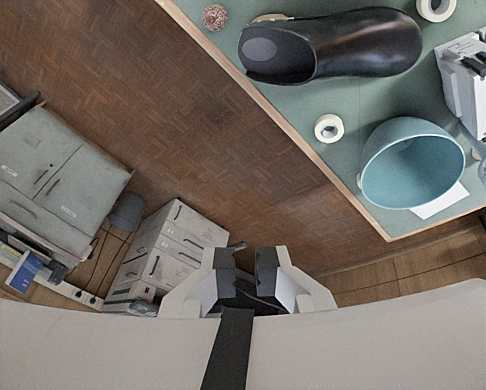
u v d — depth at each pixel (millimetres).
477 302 65
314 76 267
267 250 107
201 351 50
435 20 299
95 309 1526
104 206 1409
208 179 1747
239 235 2265
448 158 394
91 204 1344
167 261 1542
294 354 52
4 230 1008
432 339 54
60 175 1250
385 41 283
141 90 1275
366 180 450
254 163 1599
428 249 2050
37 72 1200
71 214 1218
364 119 450
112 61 1156
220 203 1936
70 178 1296
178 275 1555
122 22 1012
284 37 288
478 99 275
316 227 2065
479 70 248
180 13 340
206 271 90
